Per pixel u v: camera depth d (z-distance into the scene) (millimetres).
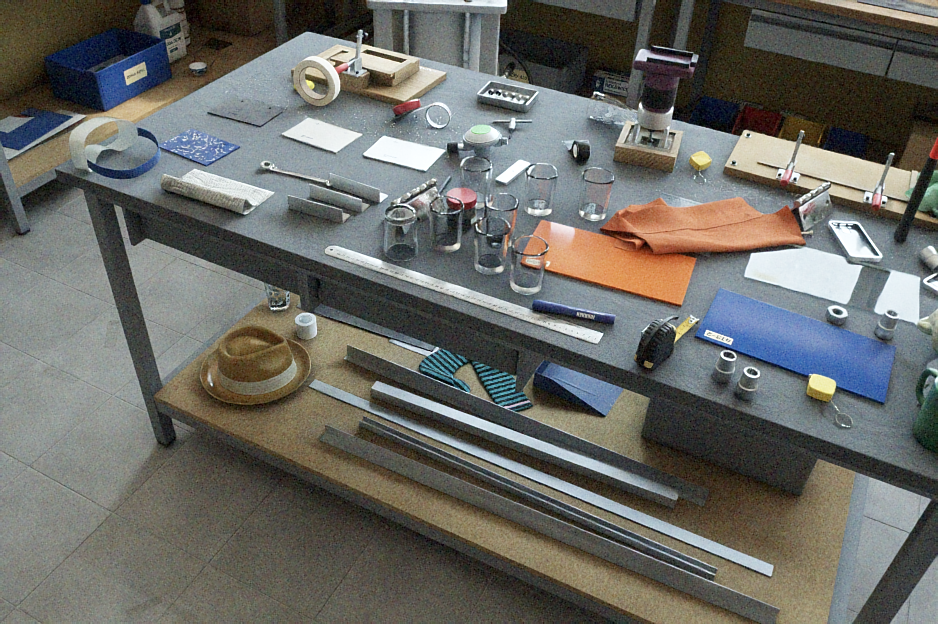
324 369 2214
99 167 1634
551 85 3454
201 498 2116
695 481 1961
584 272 1470
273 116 1902
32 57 3502
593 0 3020
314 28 4181
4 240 2963
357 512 2102
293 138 1823
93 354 2516
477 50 2775
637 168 1778
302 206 1589
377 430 2035
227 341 2143
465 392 2110
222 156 1751
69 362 2485
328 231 1550
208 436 2279
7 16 3333
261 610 1879
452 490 1914
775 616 1687
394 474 1947
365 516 2093
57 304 2694
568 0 3064
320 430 2045
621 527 1828
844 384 1269
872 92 3353
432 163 1756
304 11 4293
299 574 1956
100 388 2406
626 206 1657
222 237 1564
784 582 1753
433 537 1872
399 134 1859
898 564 1290
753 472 1958
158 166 1716
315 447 2002
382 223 1577
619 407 2143
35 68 3533
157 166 1715
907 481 1156
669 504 1895
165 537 2020
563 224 1597
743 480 1968
